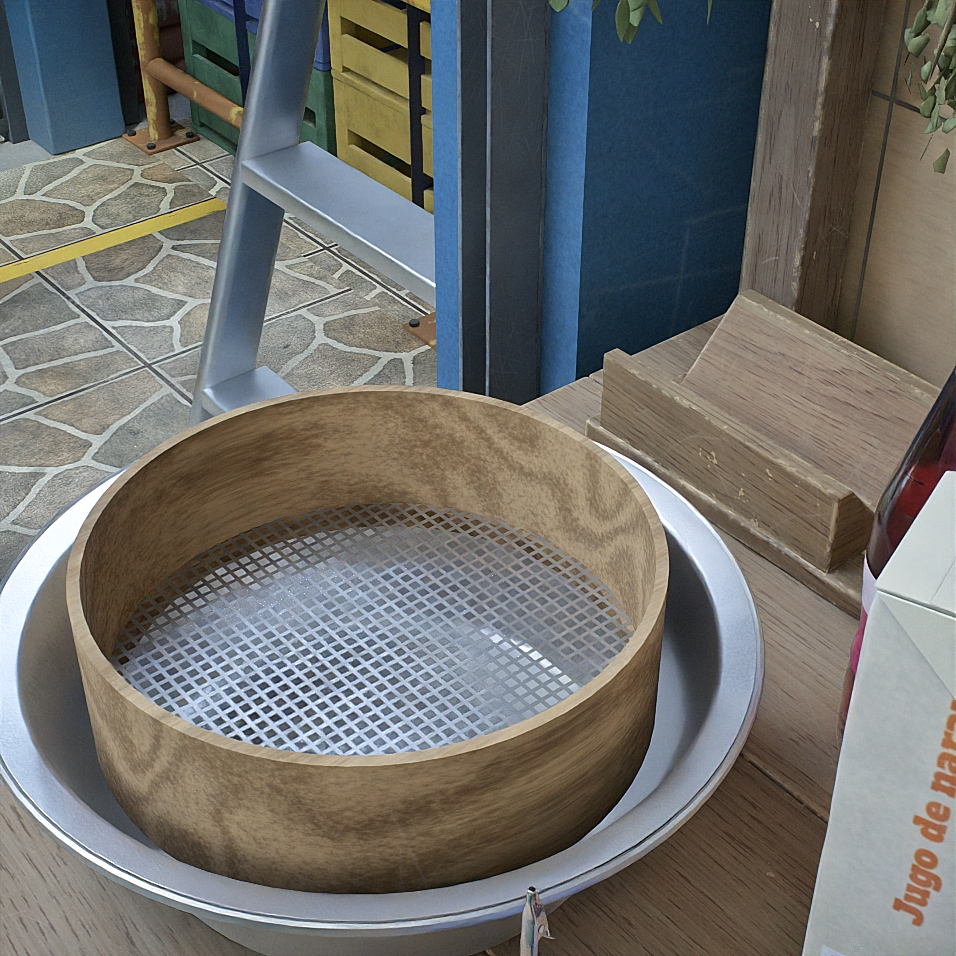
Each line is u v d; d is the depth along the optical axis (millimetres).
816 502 784
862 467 853
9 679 622
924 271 965
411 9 2500
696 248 1049
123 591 681
